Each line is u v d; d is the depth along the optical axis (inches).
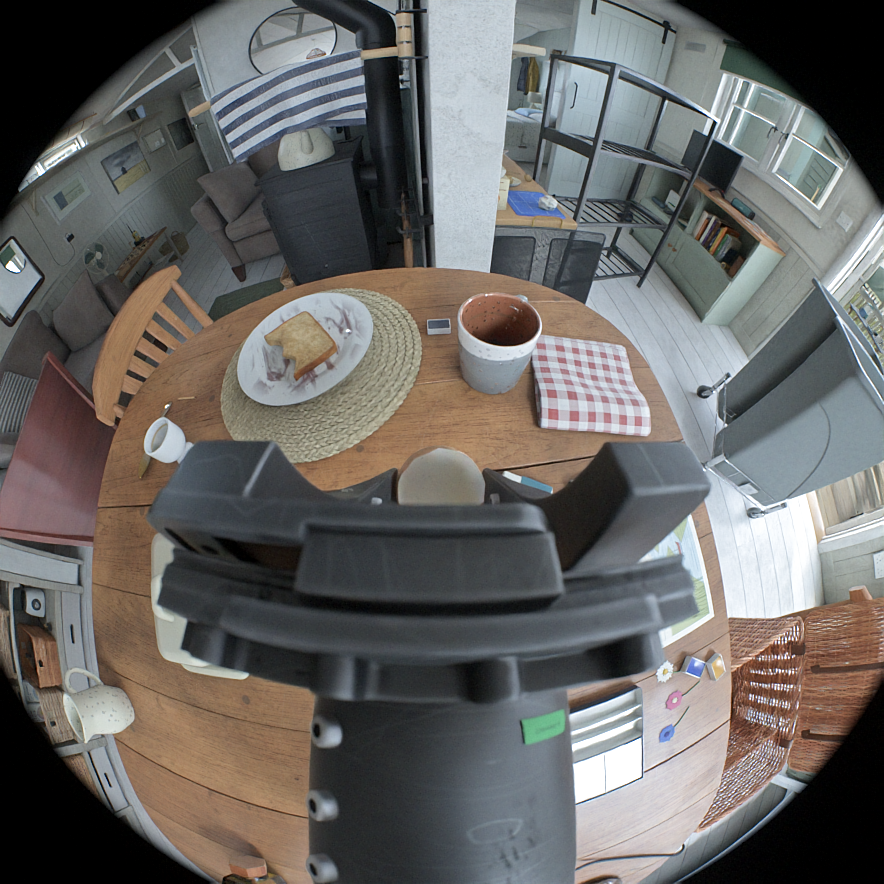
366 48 14.17
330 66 8.33
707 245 48.81
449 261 24.44
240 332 16.11
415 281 17.34
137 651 8.11
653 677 8.47
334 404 13.46
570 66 37.72
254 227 50.40
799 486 25.73
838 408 15.08
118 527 10.77
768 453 27.58
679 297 61.86
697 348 54.21
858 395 11.96
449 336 15.31
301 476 2.06
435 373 14.32
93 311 31.08
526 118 89.06
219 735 7.07
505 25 6.05
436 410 13.49
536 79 90.43
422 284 17.19
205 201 40.87
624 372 14.23
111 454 12.65
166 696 7.40
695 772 5.60
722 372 51.74
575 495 2.16
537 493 3.68
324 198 29.21
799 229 25.65
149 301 17.20
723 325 58.34
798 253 28.78
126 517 11.05
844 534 26.75
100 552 10.01
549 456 12.56
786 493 28.67
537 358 14.52
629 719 7.65
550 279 37.64
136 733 5.72
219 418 13.51
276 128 11.50
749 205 36.13
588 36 26.20
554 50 60.40
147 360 55.02
